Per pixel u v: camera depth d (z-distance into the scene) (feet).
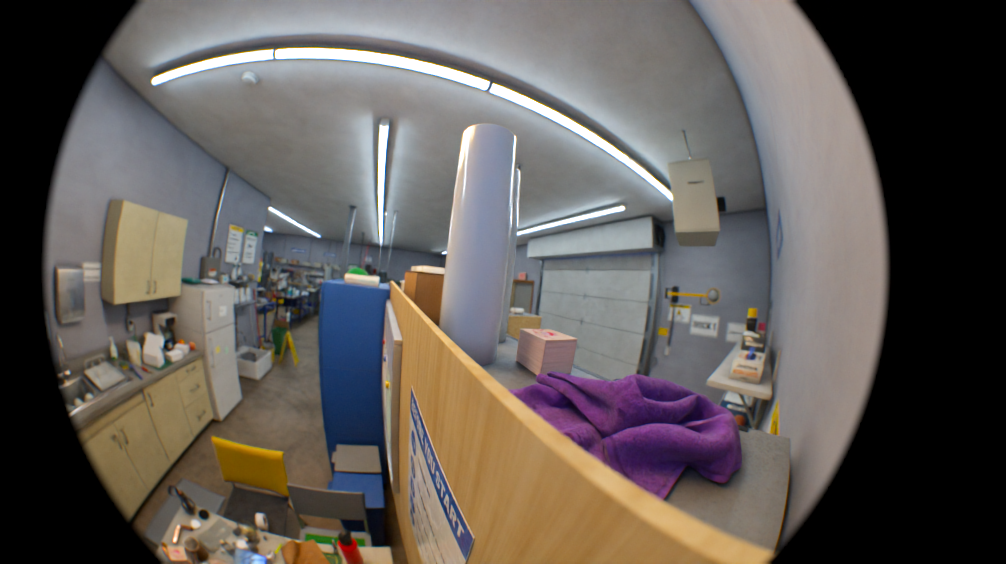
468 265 1.319
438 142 5.882
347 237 12.992
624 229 9.501
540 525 0.215
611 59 2.296
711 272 6.163
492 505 0.343
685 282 7.320
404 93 3.921
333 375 4.394
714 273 6.025
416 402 1.150
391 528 3.244
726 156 3.028
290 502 2.914
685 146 3.535
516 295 20.956
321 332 4.363
